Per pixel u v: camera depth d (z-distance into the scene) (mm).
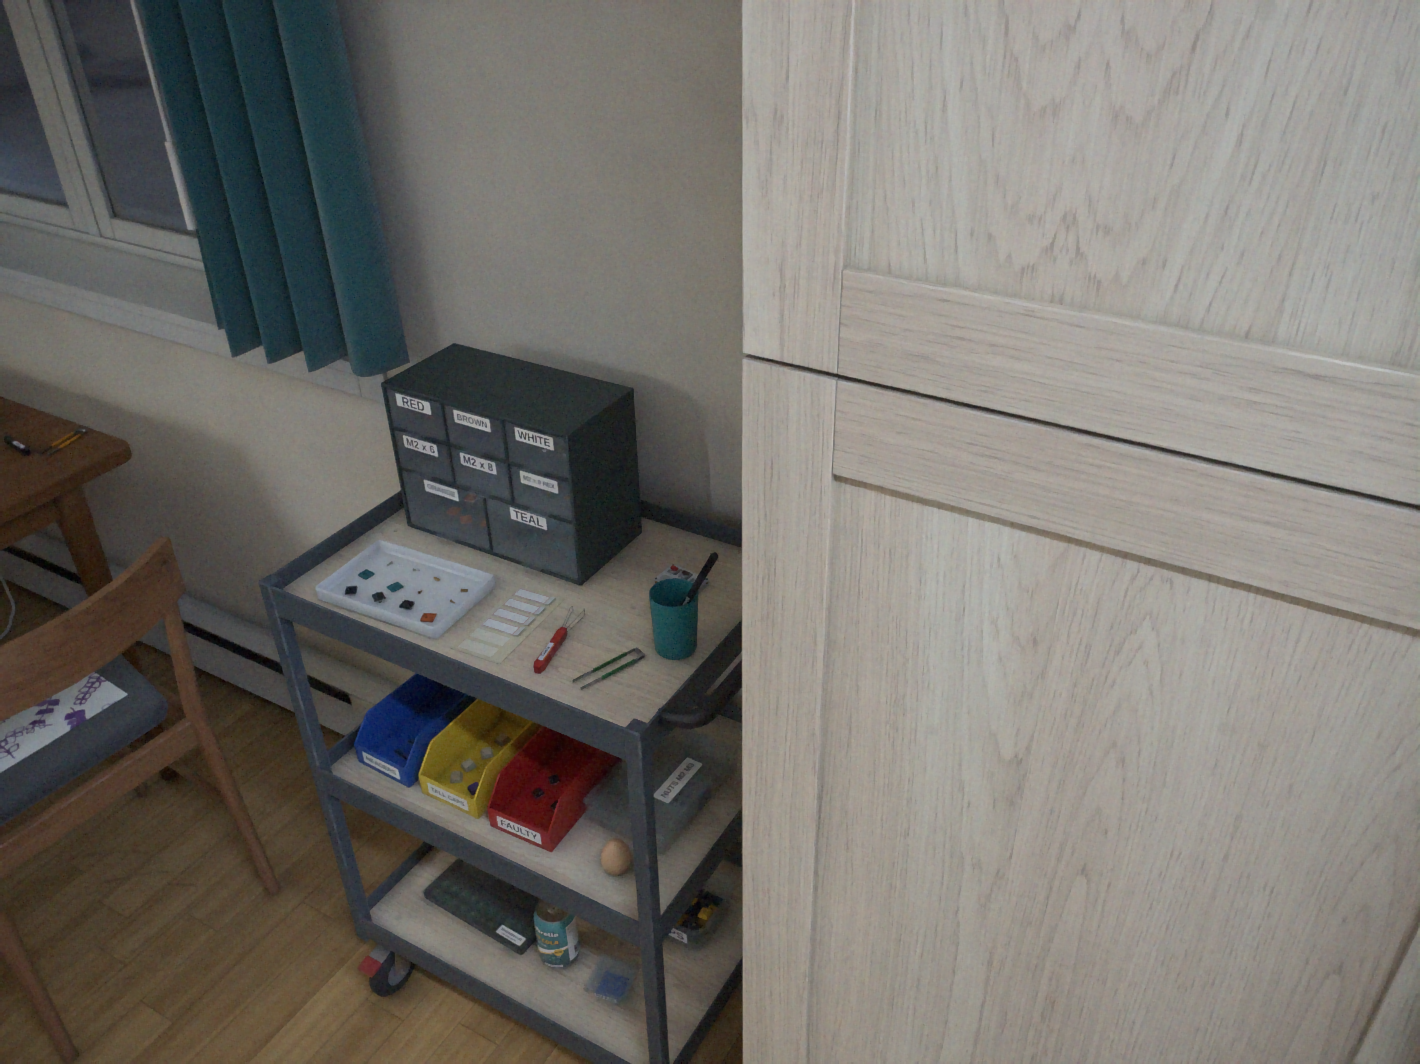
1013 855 886
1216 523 667
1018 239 653
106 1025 1928
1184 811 786
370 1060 1869
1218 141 578
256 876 2186
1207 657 721
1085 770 812
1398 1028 774
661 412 1639
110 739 1850
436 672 1419
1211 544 675
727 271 1470
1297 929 786
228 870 2199
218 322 1880
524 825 1598
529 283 1647
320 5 1475
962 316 684
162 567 1749
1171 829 799
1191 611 711
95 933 2082
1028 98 614
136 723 1882
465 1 1471
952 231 670
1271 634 692
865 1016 1082
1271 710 716
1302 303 595
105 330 2255
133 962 2030
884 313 709
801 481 804
